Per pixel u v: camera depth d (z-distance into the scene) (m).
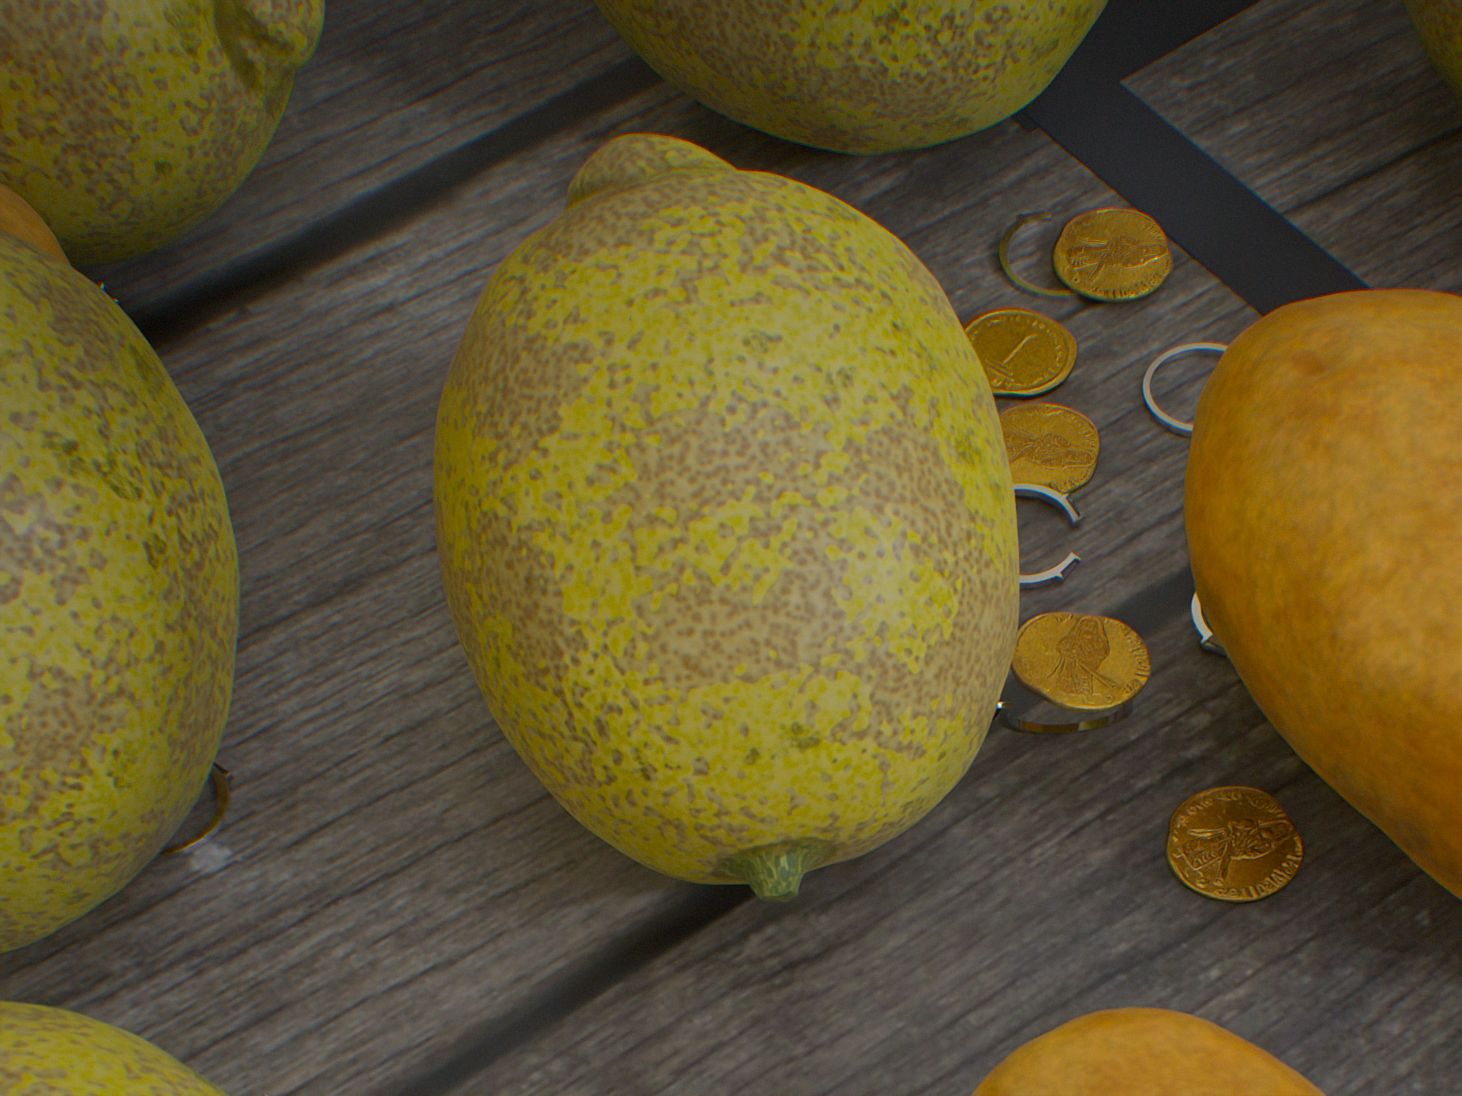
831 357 0.321
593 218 0.330
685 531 0.316
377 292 0.430
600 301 0.321
